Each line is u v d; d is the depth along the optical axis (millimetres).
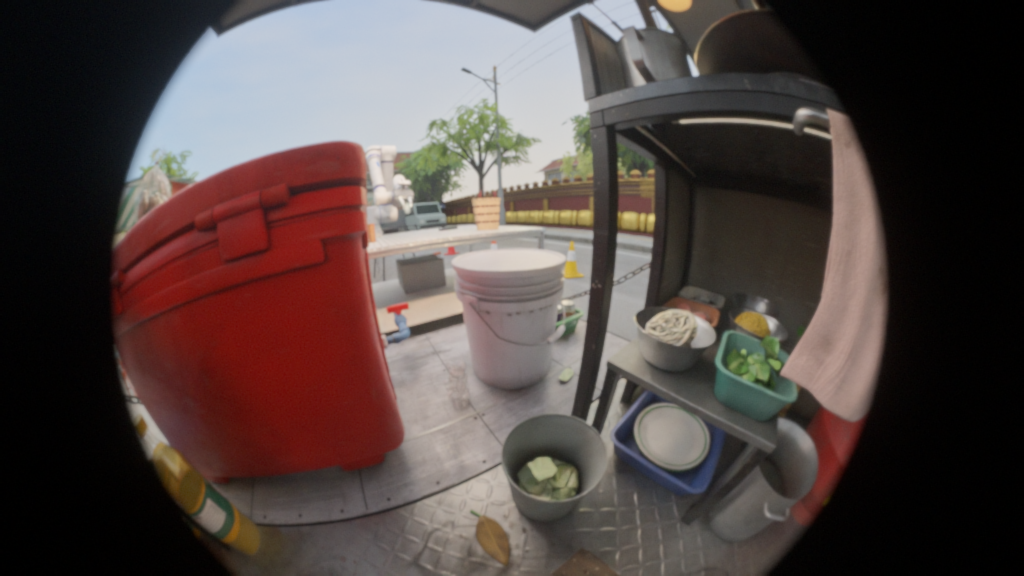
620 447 327
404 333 672
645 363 295
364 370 280
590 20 163
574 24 169
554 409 514
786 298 277
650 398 466
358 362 272
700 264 506
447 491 317
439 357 750
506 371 571
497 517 269
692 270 532
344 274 236
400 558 175
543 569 170
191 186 76
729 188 374
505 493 316
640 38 132
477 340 575
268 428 199
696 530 144
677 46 115
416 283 1849
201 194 90
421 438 436
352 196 212
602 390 336
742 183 317
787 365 73
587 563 155
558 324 780
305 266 200
